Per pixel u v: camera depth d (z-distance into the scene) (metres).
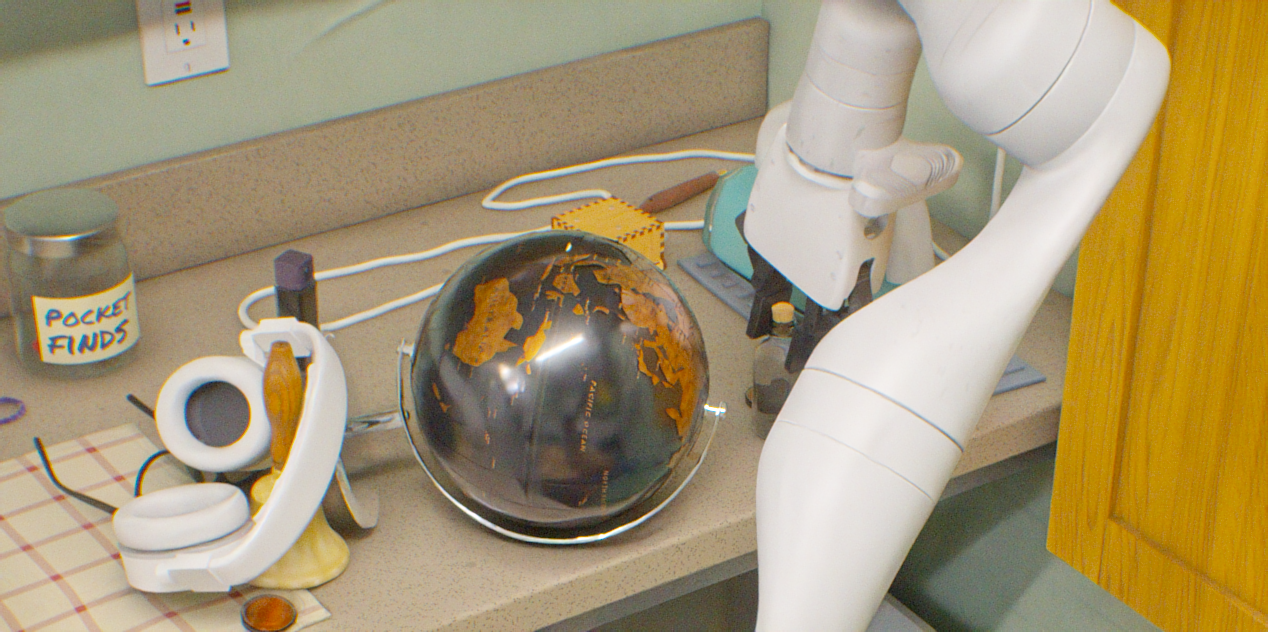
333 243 2.111
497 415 1.647
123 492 1.787
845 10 1.624
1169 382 1.795
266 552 1.600
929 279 1.309
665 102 2.268
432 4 2.101
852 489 1.272
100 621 1.659
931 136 2.158
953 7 1.327
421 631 1.665
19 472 1.803
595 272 1.661
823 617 1.274
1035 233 1.306
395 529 1.760
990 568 2.284
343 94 2.093
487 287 1.660
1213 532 1.807
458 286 1.680
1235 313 1.718
